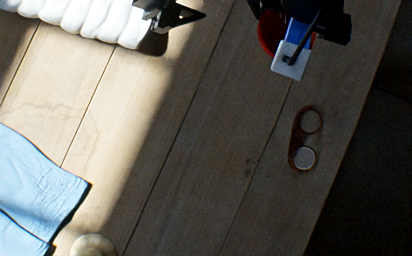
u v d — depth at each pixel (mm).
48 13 1203
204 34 1232
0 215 1145
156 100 1206
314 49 1228
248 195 1171
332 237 1916
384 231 1919
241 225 1160
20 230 1143
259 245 1152
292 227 1159
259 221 1161
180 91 1210
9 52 1221
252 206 1167
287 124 1199
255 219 1162
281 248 1151
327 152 1188
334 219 1927
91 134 1192
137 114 1200
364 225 1923
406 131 1984
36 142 1187
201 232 1156
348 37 848
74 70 1215
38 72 1214
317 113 1201
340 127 1198
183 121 1199
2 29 1230
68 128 1193
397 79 2018
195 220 1161
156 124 1197
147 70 1217
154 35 1231
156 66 1219
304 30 765
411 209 1933
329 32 848
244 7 1243
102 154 1184
